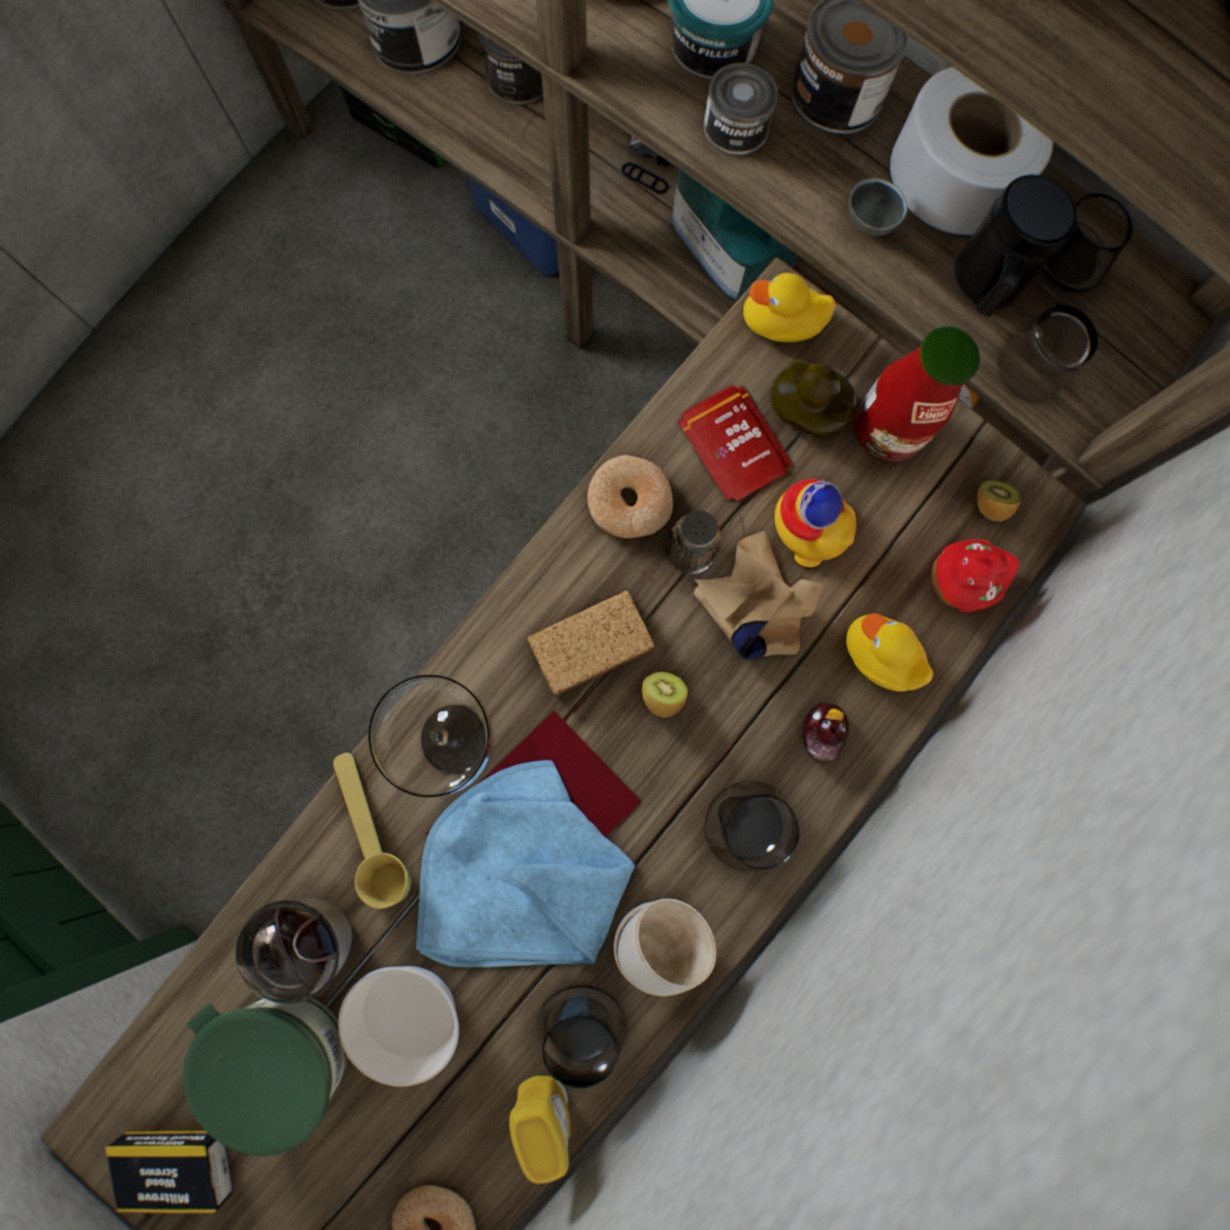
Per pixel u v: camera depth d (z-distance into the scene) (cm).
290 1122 86.6
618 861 101.8
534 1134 85.0
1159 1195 31.0
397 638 188.6
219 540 190.8
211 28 164.9
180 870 182.5
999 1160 41.2
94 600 189.1
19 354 181.7
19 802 183.7
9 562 190.0
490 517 191.8
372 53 159.4
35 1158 95.9
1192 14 71.3
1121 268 110.7
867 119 110.6
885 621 98.5
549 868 99.5
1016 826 68.0
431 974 99.3
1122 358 109.1
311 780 185.0
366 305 197.3
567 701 104.5
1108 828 55.5
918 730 104.4
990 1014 52.1
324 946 88.4
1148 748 57.9
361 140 202.3
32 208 159.7
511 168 156.4
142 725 186.0
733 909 101.9
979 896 65.1
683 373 109.3
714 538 96.8
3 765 184.6
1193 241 69.2
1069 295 110.1
